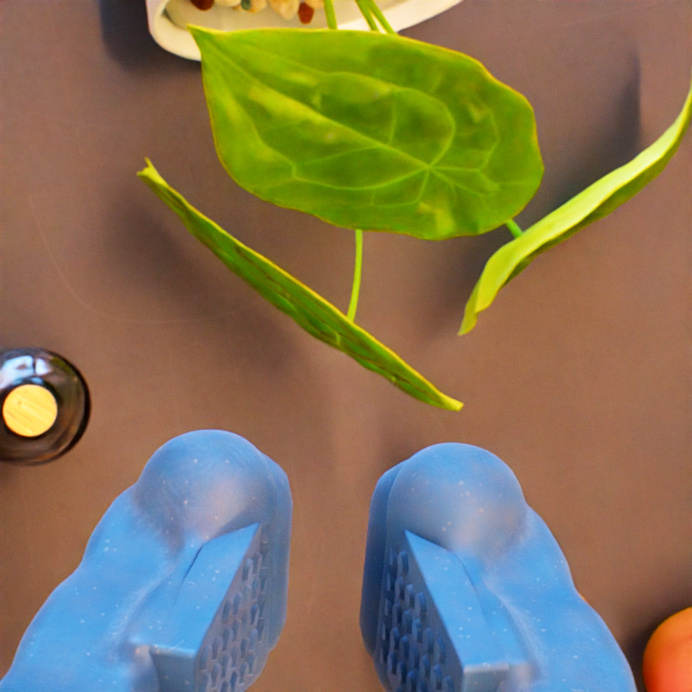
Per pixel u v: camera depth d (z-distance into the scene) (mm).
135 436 524
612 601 569
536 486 562
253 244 535
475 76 366
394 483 180
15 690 149
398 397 548
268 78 360
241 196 534
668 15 577
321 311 396
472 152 396
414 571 172
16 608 513
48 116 517
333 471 542
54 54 518
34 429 417
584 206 470
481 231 422
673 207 577
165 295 527
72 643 156
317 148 386
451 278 554
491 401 557
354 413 544
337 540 542
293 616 537
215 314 531
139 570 169
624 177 466
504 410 559
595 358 568
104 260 522
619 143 571
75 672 153
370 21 449
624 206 572
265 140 381
